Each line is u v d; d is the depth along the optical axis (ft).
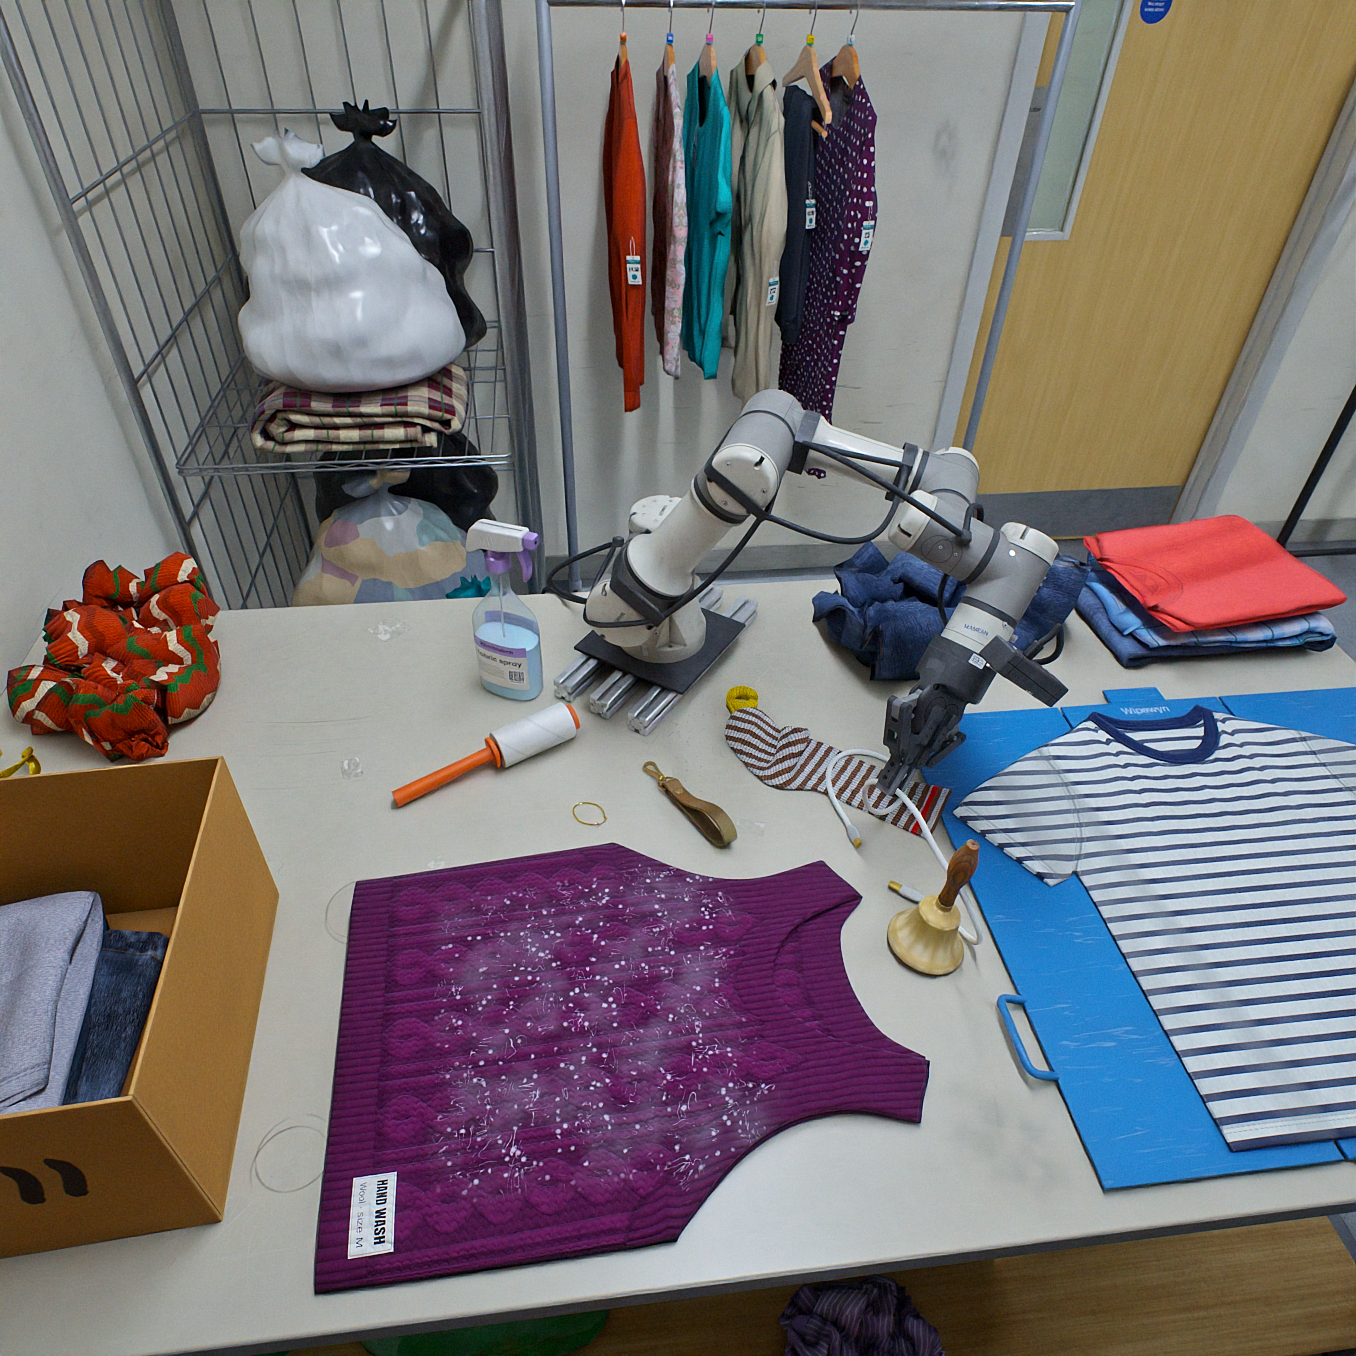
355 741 4.060
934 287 8.411
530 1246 2.552
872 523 9.958
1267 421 9.720
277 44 6.724
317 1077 2.933
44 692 3.964
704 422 8.990
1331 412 9.740
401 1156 2.711
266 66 6.799
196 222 7.142
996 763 3.988
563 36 6.892
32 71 4.953
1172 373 9.511
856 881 3.546
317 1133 2.803
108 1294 2.478
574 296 8.094
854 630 4.322
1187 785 3.892
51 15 5.183
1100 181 8.229
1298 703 4.320
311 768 3.934
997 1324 4.322
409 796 3.761
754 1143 2.783
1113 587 4.834
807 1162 2.767
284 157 5.360
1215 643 4.486
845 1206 2.678
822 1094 2.871
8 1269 2.518
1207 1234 4.628
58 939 2.937
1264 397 9.472
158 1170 2.373
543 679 4.395
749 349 6.939
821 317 7.208
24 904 3.074
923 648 4.298
